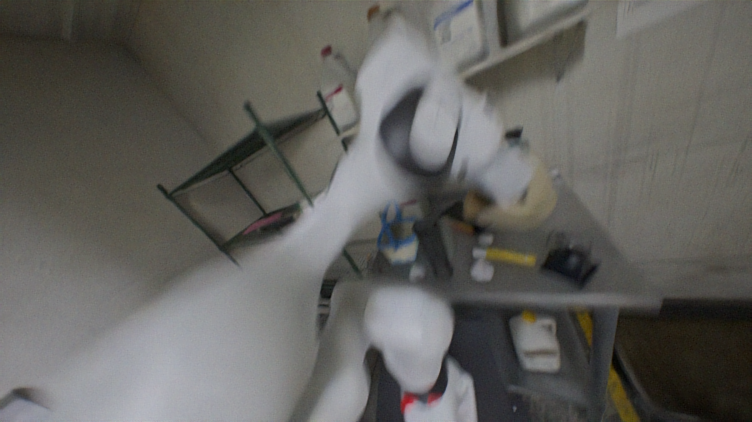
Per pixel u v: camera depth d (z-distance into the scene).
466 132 0.233
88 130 1.048
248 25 0.921
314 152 1.201
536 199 0.333
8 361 0.793
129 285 1.075
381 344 0.330
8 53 0.900
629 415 0.816
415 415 0.424
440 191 1.070
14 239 0.843
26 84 0.924
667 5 0.537
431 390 0.412
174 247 1.246
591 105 0.695
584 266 0.466
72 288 0.935
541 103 0.735
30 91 0.929
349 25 0.795
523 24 0.519
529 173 0.275
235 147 0.844
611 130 0.714
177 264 1.244
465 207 0.458
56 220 0.930
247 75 1.064
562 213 0.664
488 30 0.676
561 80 0.681
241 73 1.069
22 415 0.775
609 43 0.607
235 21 0.930
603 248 0.515
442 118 0.182
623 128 0.701
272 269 0.159
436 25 0.571
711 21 0.530
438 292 0.617
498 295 0.531
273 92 1.069
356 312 0.347
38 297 0.864
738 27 0.522
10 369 0.794
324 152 1.177
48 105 0.962
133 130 1.183
